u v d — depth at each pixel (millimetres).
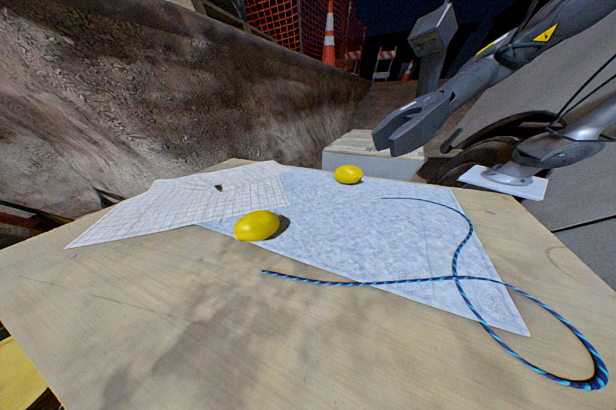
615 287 270
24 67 417
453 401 94
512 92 707
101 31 440
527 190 332
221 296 147
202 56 660
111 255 189
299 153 1482
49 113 640
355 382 101
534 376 102
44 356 115
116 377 106
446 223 217
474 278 148
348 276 157
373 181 324
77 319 134
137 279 163
